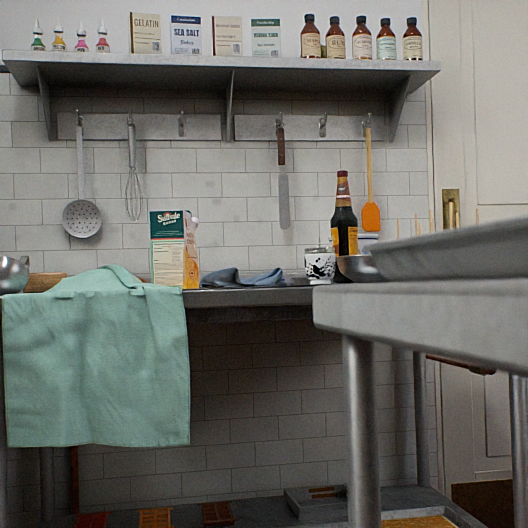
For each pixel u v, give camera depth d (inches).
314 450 89.19
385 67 81.39
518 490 64.22
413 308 13.72
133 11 85.79
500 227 11.79
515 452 64.31
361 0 90.78
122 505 85.04
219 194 87.39
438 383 92.05
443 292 12.29
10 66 76.09
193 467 86.54
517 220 11.28
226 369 87.35
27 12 83.67
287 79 83.81
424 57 92.12
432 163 92.21
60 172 84.13
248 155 88.06
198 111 87.03
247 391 87.77
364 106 90.73
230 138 87.69
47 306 55.34
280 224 86.52
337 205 68.67
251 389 87.86
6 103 83.16
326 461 89.44
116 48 85.40
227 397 87.34
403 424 91.26
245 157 87.99
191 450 86.51
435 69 82.45
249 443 87.76
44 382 55.00
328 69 80.47
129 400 56.41
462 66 93.39
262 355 88.14
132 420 56.50
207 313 61.13
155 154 86.08
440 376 92.36
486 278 13.55
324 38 89.89
